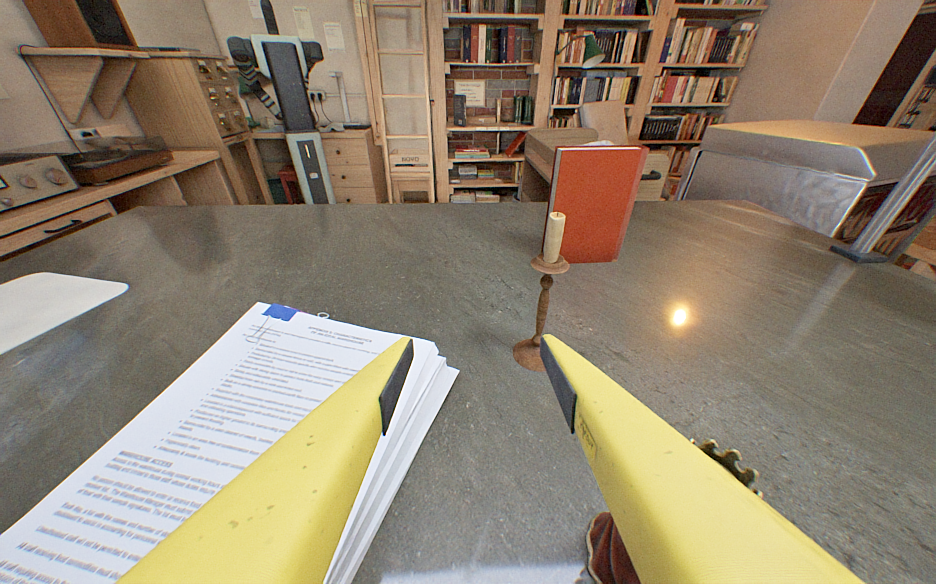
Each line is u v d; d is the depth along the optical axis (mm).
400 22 2736
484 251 667
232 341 330
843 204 1054
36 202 1179
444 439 321
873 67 2177
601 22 2696
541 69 2715
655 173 1173
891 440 322
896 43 2108
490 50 2646
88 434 325
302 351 327
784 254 661
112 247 677
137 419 263
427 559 242
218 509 60
